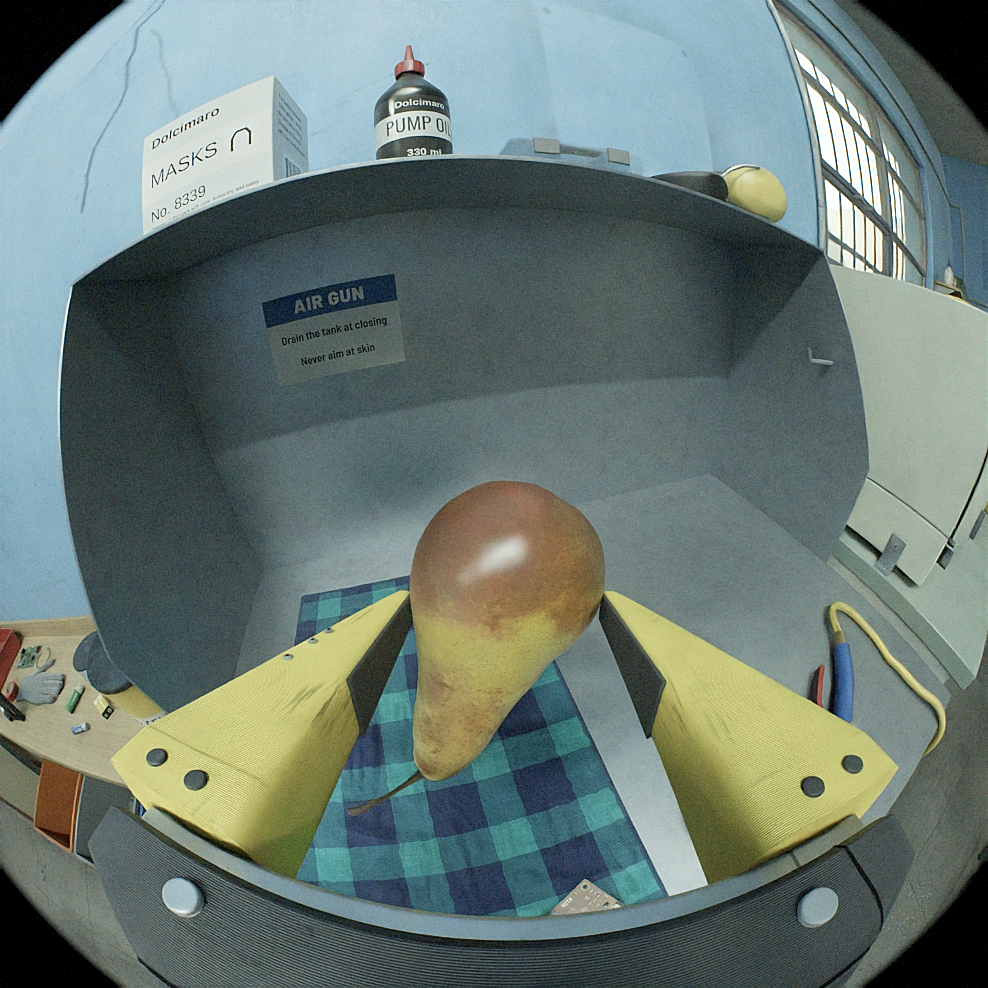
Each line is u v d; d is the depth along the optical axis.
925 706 0.149
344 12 0.118
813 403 0.364
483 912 0.137
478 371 0.413
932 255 0.500
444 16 0.154
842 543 0.369
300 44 0.136
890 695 0.189
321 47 0.149
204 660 0.265
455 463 0.468
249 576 0.416
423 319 0.365
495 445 0.470
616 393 0.477
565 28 0.181
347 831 0.189
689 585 0.394
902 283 0.190
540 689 0.304
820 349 0.327
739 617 0.340
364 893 0.144
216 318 0.292
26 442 0.231
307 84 0.180
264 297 0.300
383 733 0.270
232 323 0.302
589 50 0.207
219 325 0.297
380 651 0.092
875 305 0.246
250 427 0.366
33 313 0.161
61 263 0.157
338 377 0.372
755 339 0.435
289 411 0.373
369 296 0.336
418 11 0.142
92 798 0.326
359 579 0.446
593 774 0.228
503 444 0.472
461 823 0.202
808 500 0.403
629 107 0.266
